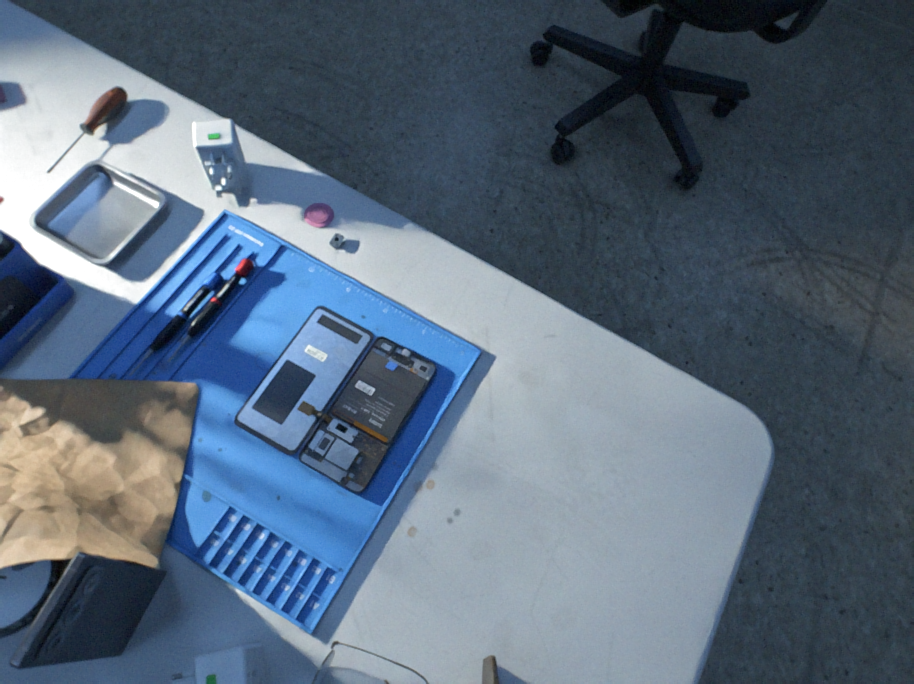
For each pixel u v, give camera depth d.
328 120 1.595
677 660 0.578
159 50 1.632
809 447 1.363
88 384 0.617
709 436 0.676
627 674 0.568
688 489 0.649
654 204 1.600
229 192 0.738
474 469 0.632
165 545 0.570
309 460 0.612
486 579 0.589
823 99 1.844
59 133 0.746
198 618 0.548
